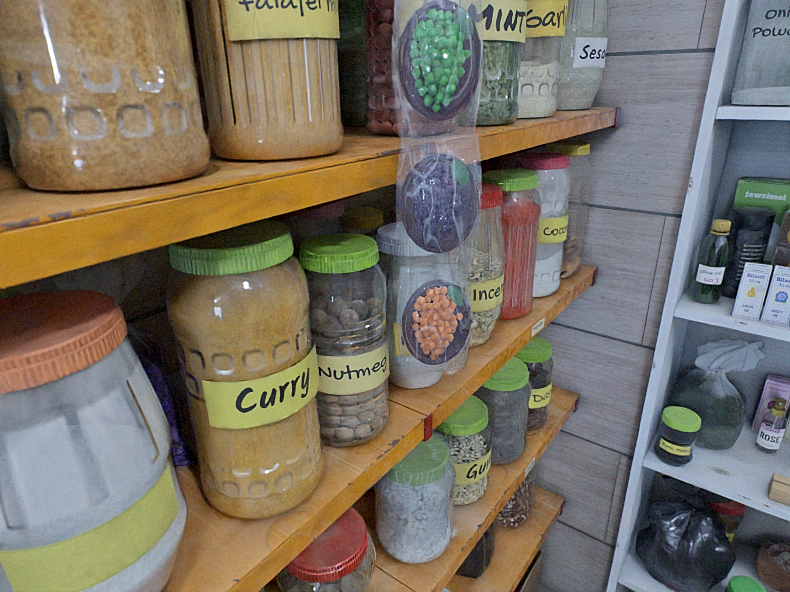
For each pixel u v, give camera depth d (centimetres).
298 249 89.6
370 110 66.6
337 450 65.7
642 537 127.2
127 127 34.2
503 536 142.2
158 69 34.7
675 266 93.7
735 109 81.4
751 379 118.6
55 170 34.0
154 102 34.9
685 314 95.6
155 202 34.4
